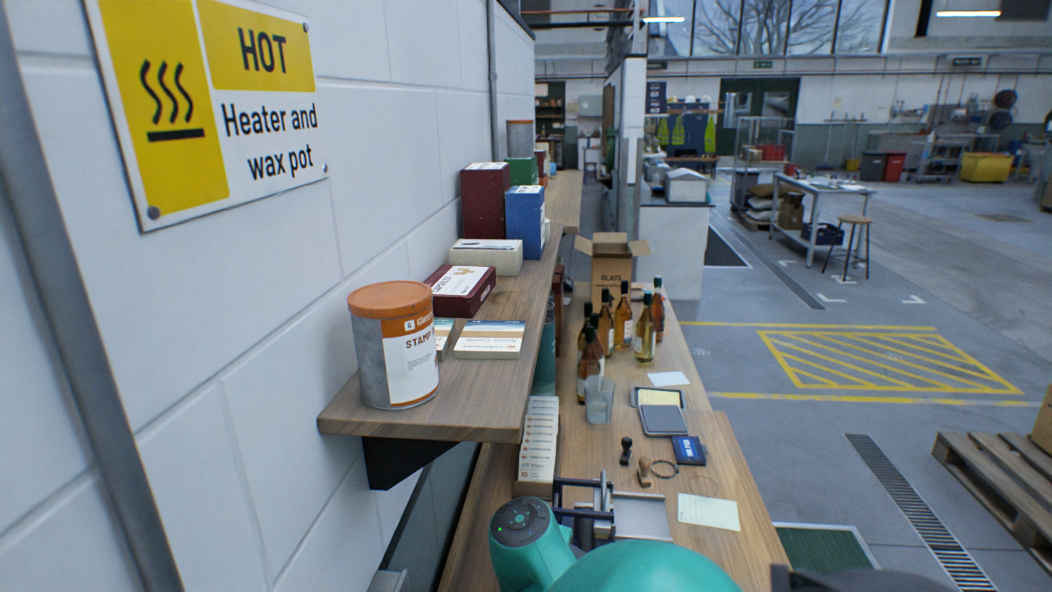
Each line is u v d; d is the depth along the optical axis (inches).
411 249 33.73
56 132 10.84
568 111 544.60
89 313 10.77
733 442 57.71
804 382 135.08
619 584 10.87
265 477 18.41
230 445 16.54
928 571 80.08
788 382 135.25
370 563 27.77
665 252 186.54
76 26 11.20
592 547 39.53
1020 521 84.31
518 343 27.27
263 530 18.31
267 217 18.33
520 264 40.90
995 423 116.27
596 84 533.90
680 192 182.40
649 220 183.30
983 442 101.03
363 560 26.87
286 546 19.77
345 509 24.75
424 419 21.63
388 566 30.40
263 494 18.30
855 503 94.18
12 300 10.03
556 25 159.48
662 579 10.67
